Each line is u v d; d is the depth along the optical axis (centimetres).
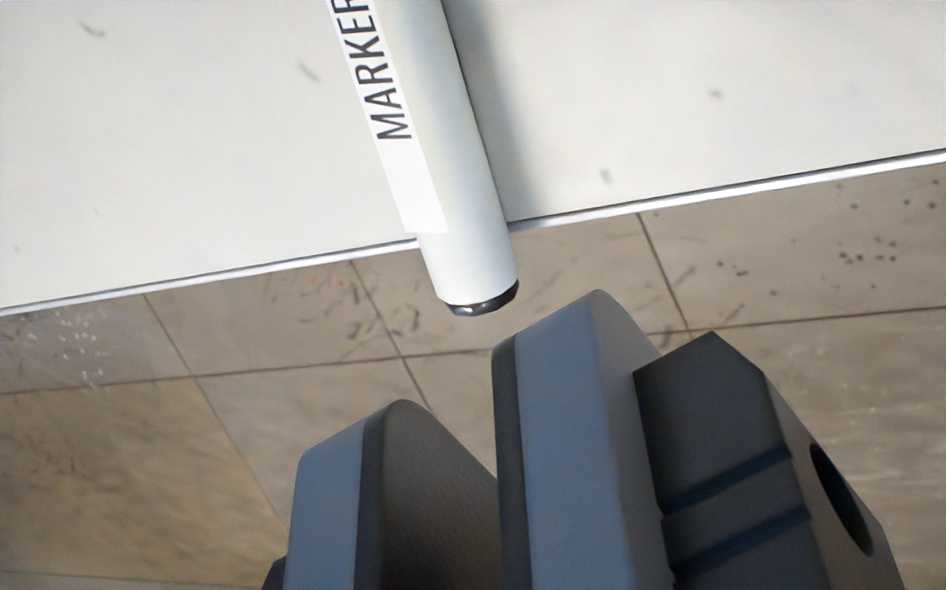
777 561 5.9
